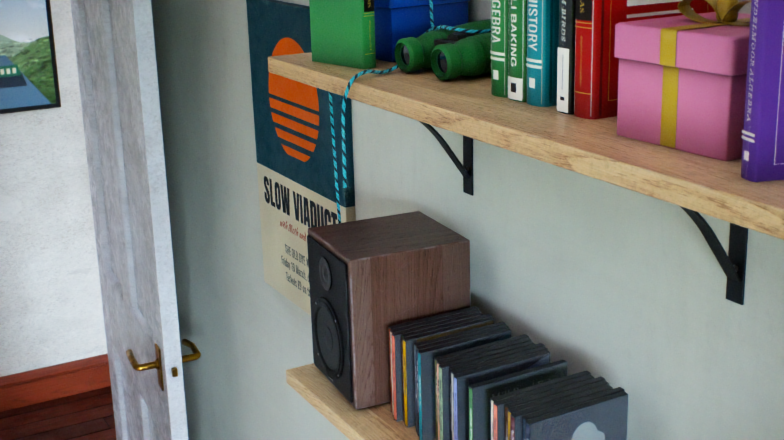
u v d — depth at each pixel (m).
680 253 1.250
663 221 1.266
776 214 0.775
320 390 1.608
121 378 3.261
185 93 2.736
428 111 1.179
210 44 2.520
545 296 1.498
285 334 2.387
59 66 4.480
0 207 4.491
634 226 1.313
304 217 2.141
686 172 0.874
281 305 2.381
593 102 1.075
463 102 1.183
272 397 2.522
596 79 1.069
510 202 1.538
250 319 2.572
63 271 4.681
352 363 1.522
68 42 4.476
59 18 4.437
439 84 1.295
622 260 1.342
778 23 0.809
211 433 2.997
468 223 1.646
